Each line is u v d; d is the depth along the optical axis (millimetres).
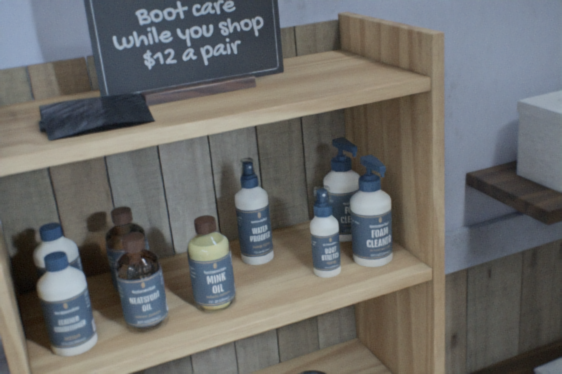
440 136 1003
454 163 1416
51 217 1086
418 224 1089
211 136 1151
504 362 1643
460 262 1479
